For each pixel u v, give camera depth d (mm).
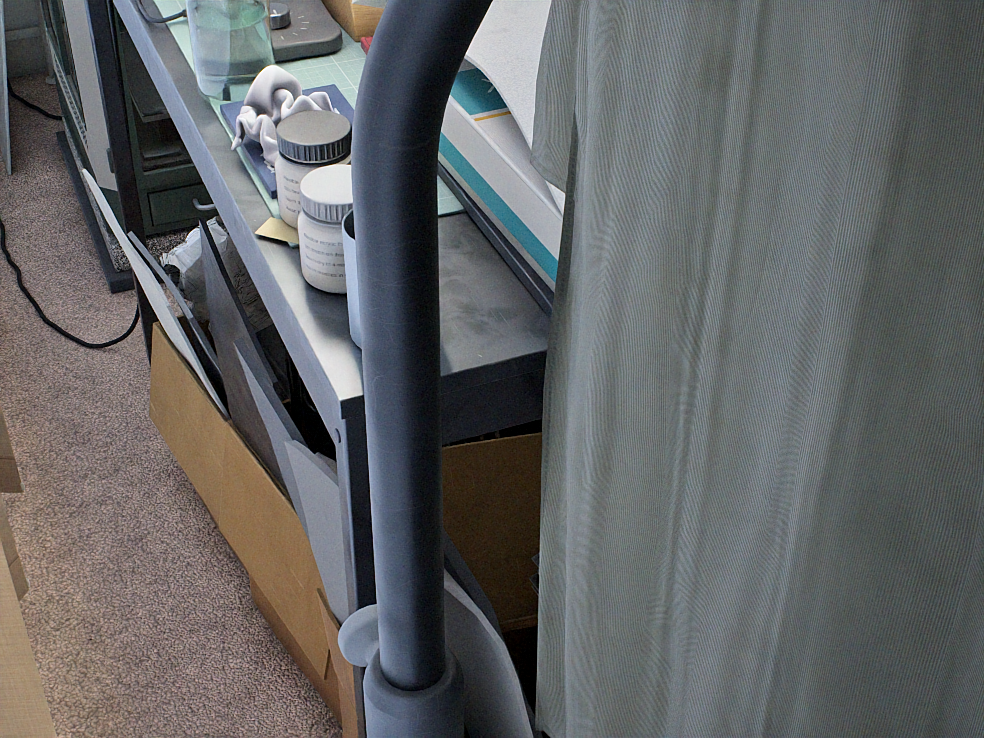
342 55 1249
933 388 460
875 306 474
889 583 510
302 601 1471
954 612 493
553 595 889
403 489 463
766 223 535
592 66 649
